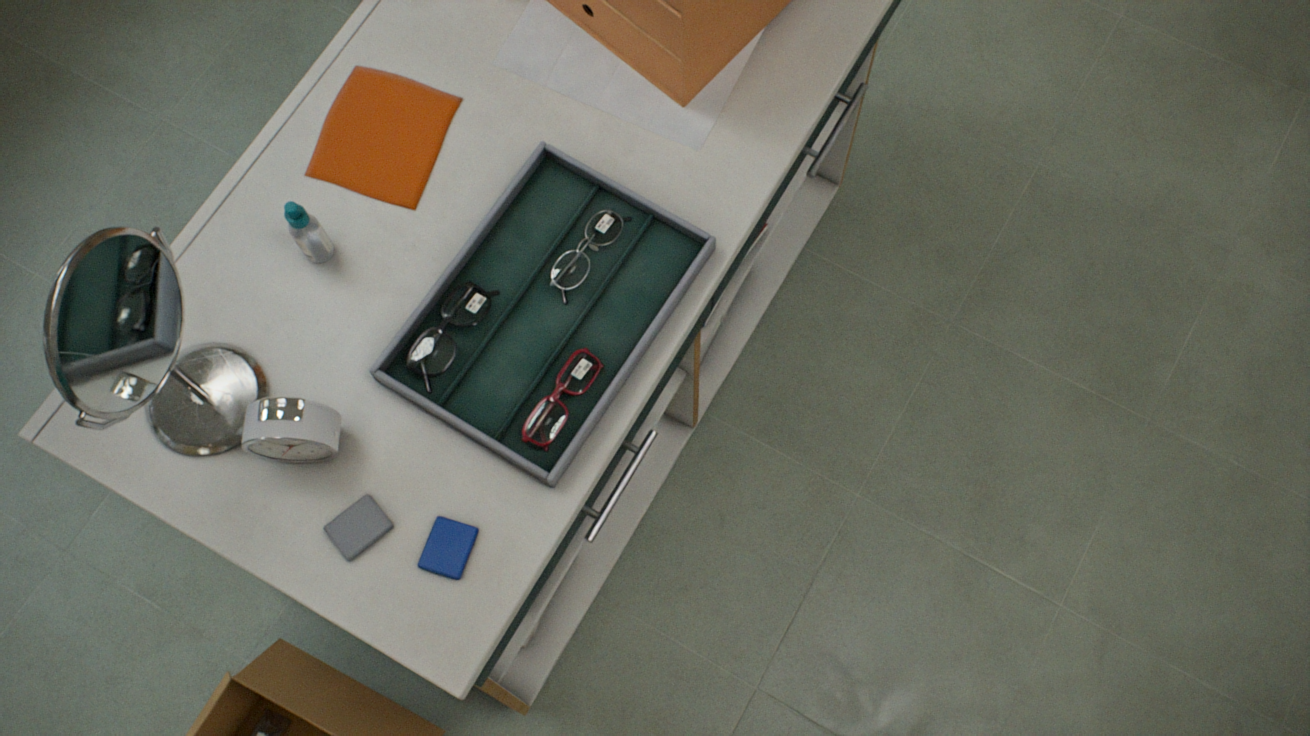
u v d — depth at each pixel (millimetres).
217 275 1501
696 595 2221
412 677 2178
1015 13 2632
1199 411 2330
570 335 1457
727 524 2264
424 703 2163
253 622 2215
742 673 2174
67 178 2520
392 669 2183
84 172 2525
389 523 1386
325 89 1588
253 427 1338
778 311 2408
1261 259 2433
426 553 1374
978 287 2420
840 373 2362
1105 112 2549
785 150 1552
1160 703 2152
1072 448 2308
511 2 1631
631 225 1512
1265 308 2399
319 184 1542
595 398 1436
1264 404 2333
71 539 2270
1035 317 2397
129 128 2558
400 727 2035
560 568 1838
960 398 2343
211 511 1402
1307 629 2193
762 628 2200
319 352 1466
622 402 1441
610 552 2140
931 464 2299
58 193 2509
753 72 1591
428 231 1519
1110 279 2423
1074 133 2533
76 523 2280
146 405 1438
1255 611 2204
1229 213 2468
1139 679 2166
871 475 2293
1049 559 2238
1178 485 2282
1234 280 2419
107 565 2253
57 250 2466
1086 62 2590
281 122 1572
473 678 1347
